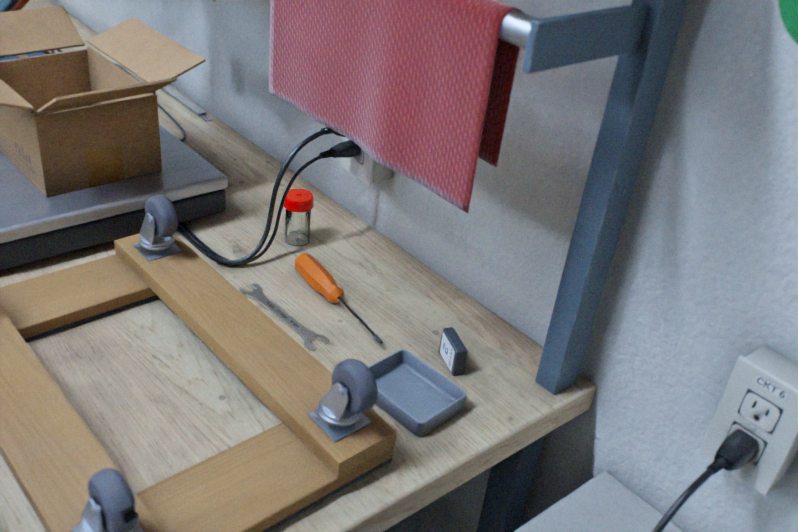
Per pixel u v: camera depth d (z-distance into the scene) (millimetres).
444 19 685
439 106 721
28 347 817
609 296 865
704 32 700
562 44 620
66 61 1168
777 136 675
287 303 993
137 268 969
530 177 906
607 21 642
